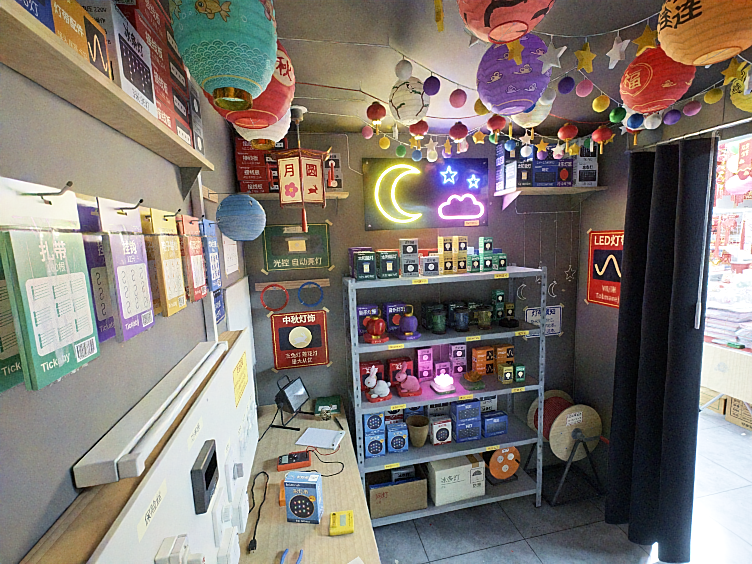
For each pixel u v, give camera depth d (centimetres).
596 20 105.2
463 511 226.4
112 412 60.8
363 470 197.6
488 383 219.7
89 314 43.3
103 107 57.1
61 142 52.4
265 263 205.1
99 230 53.2
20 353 33.8
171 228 73.3
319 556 111.2
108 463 50.2
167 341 86.1
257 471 153.7
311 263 210.6
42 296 35.8
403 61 108.3
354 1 92.3
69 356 39.2
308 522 124.2
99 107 57.0
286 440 176.6
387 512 207.0
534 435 222.6
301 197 160.0
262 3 59.0
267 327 210.3
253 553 113.3
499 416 223.0
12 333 35.9
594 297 237.4
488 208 230.2
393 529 214.7
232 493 94.8
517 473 239.8
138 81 63.4
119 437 56.4
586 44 85.1
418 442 212.8
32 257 34.9
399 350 229.8
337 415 199.5
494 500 219.2
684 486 171.9
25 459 42.1
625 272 185.0
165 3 90.0
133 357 69.2
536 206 237.3
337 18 99.1
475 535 208.0
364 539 116.8
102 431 57.5
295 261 208.5
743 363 287.5
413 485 208.4
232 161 187.2
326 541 116.7
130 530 45.7
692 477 171.7
